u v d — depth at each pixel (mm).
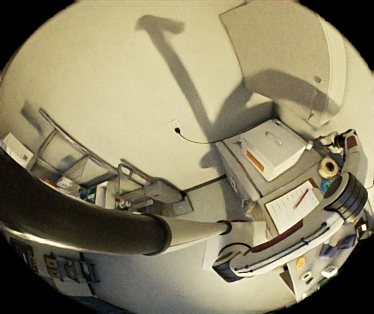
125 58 401
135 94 570
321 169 394
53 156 662
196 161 1146
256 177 625
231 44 426
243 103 765
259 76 457
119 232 53
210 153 1104
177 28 325
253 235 405
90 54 311
